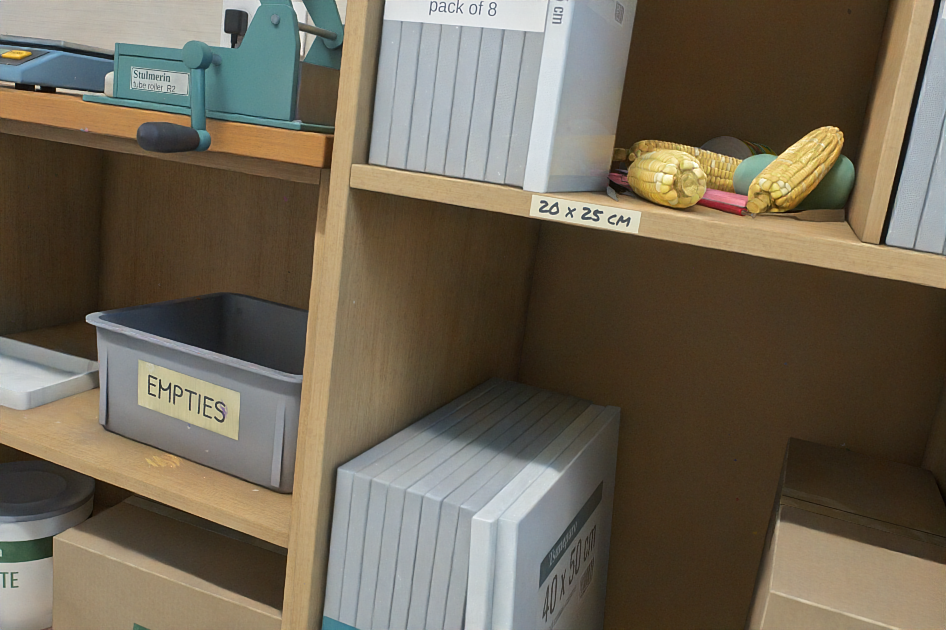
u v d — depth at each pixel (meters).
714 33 1.069
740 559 1.162
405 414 0.896
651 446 1.187
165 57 0.803
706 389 1.144
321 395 0.736
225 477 0.977
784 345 1.095
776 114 1.055
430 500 0.732
